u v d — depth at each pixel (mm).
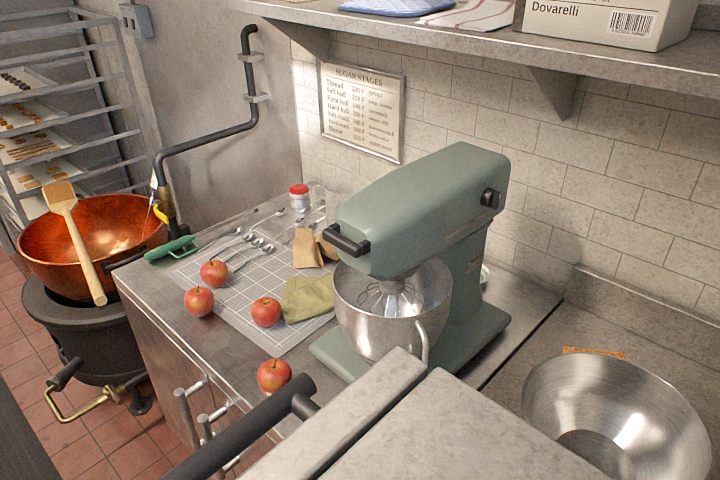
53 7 2376
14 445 1866
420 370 386
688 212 907
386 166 1413
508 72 1039
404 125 1302
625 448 827
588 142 983
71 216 1820
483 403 354
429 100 1212
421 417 345
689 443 748
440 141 1240
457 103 1159
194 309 1091
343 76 1379
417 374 383
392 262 761
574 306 1135
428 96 1209
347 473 312
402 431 336
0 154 2207
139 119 2368
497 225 1224
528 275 1221
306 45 1310
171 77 2100
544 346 1033
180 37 1911
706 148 846
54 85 2082
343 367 944
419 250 797
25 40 2306
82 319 1686
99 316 1697
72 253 1987
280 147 1743
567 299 1143
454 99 1160
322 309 1114
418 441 330
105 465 1799
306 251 1268
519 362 998
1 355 2259
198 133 2139
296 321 1091
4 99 1972
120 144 2903
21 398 2055
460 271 983
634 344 1034
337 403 361
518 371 979
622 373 842
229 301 1166
